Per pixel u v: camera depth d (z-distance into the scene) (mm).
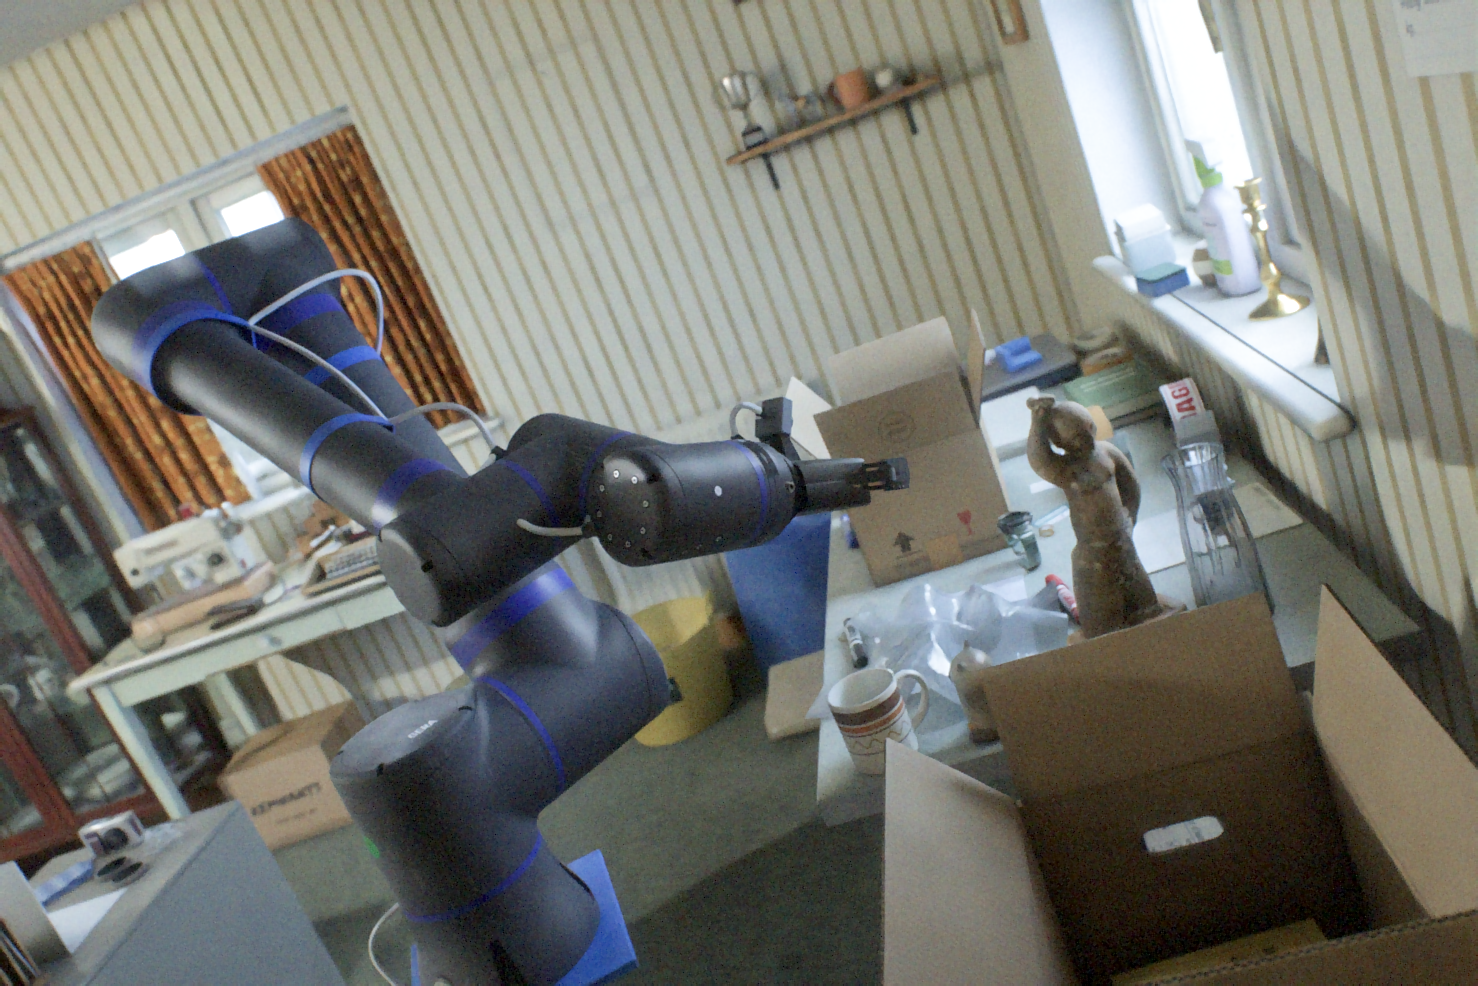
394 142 3392
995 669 1182
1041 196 3293
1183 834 1697
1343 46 991
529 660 1278
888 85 3128
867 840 2554
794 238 3384
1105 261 2427
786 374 3510
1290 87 1143
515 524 997
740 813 2848
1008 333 3419
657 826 2937
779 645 3368
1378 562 1377
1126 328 2626
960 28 3175
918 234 3353
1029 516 1663
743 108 3200
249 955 2020
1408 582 1294
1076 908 1222
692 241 3411
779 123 3289
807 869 2539
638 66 3273
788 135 3163
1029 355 2489
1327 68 1040
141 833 2099
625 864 2831
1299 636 1271
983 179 3292
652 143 3334
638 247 3429
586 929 1246
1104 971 1243
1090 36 2327
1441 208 913
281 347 1342
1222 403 1915
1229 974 728
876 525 1780
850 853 2534
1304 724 1129
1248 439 1819
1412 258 998
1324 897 1184
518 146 3367
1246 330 1672
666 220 3398
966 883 1024
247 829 2116
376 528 1040
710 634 3325
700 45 3242
